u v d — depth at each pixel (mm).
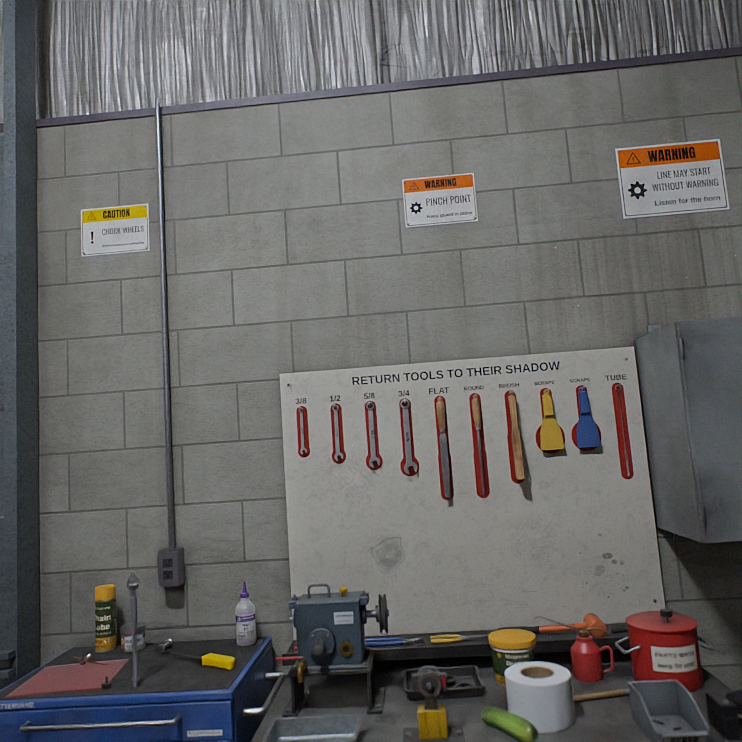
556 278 2156
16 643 2007
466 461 2088
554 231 2174
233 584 2113
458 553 2057
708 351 1760
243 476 2151
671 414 1861
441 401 2092
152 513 2158
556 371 2101
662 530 2040
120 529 2159
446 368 2127
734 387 1744
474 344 2149
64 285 2272
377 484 2099
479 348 2146
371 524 2086
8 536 2048
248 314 2214
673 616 1697
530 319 2146
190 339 2218
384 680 1822
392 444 2111
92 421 2209
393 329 2174
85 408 2216
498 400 2103
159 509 2158
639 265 2142
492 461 2082
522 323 2146
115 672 1802
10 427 2089
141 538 2151
